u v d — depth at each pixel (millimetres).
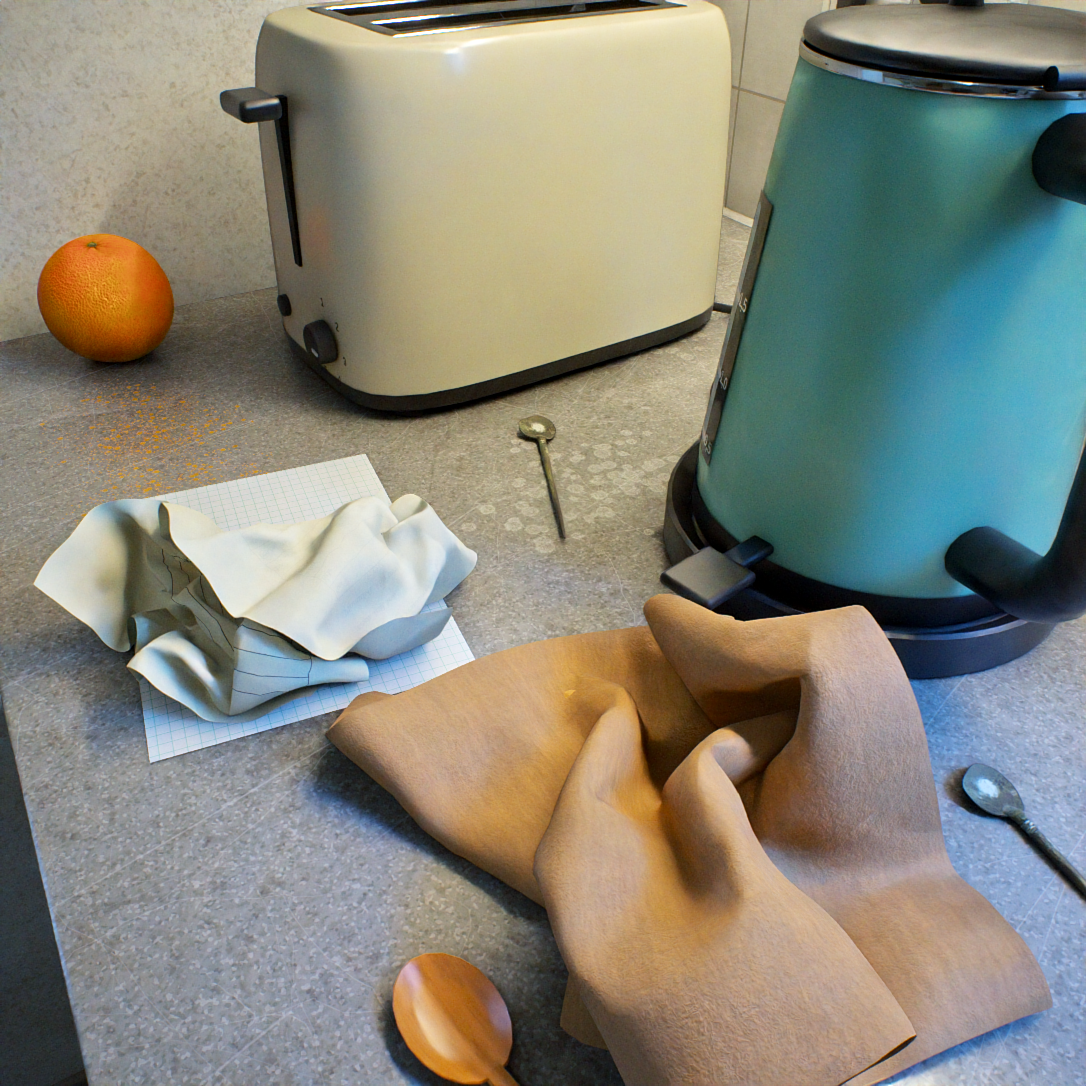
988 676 391
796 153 340
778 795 302
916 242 316
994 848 326
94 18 583
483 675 360
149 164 639
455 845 317
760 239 367
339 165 478
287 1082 264
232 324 657
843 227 328
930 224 312
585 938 250
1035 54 289
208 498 488
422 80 458
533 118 493
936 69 293
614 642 383
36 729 365
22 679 386
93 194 631
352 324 525
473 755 336
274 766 352
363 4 541
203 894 310
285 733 365
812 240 339
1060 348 334
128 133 624
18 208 613
